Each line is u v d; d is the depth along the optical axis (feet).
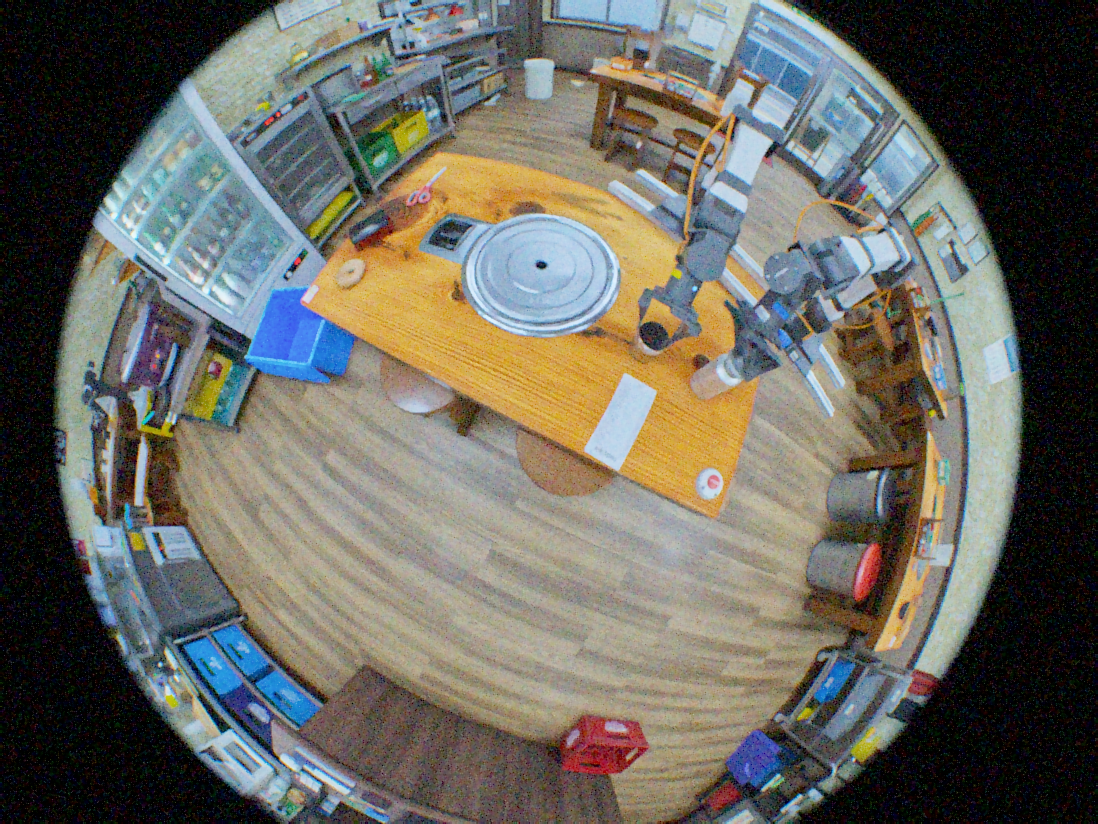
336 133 3.900
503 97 6.550
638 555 3.897
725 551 3.882
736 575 3.788
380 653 3.445
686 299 1.409
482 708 3.279
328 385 4.348
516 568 3.853
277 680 2.425
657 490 1.810
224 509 3.780
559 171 5.421
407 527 3.934
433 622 3.634
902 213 3.291
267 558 3.663
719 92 5.470
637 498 4.067
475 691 3.366
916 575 1.373
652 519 4.005
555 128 5.934
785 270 0.872
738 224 1.081
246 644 2.584
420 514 3.980
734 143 0.911
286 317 4.165
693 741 2.921
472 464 4.140
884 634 1.249
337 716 1.890
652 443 1.863
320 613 3.528
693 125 6.524
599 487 2.698
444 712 3.141
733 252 2.182
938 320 2.635
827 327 1.519
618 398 1.917
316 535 3.834
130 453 3.178
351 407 4.278
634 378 1.948
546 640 3.615
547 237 2.171
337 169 3.947
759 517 3.983
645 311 1.571
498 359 1.962
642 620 3.676
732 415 1.907
